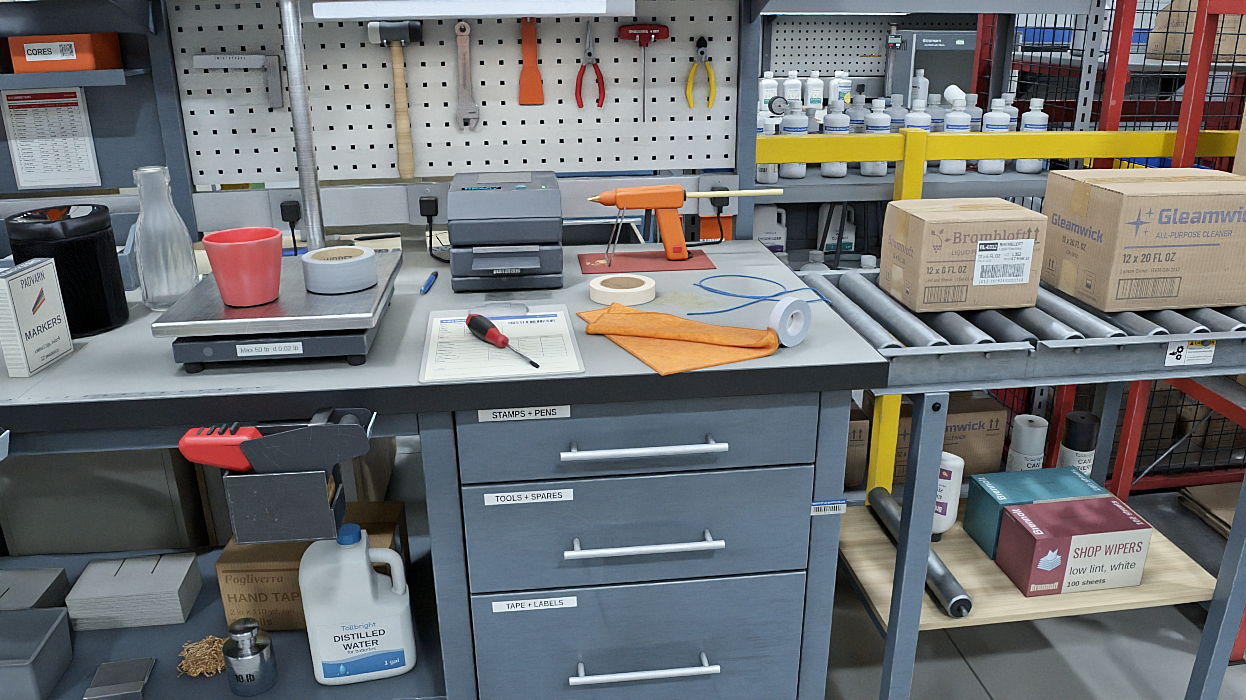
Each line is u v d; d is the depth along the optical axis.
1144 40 4.731
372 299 1.322
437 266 1.821
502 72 1.847
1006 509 1.715
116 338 1.432
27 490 2.211
